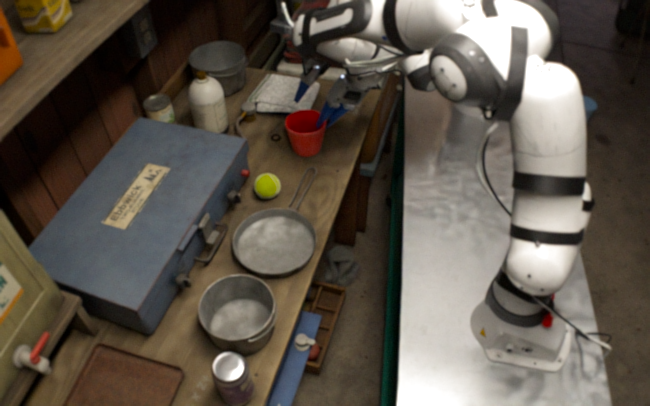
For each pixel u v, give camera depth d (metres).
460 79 0.664
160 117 1.411
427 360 1.039
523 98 0.665
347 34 0.874
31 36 0.811
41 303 0.875
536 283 0.757
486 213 1.306
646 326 1.879
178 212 1.111
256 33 2.292
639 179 2.436
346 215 2.056
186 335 1.047
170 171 1.200
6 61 0.705
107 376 0.980
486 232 1.264
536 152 0.693
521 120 0.683
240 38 2.036
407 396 0.988
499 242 1.241
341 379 1.797
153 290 0.992
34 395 0.951
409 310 1.121
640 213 2.282
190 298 1.109
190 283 1.079
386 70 1.194
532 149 0.694
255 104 1.556
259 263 1.167
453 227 1.278
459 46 0.653
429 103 1.625
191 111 1.418
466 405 0.970
